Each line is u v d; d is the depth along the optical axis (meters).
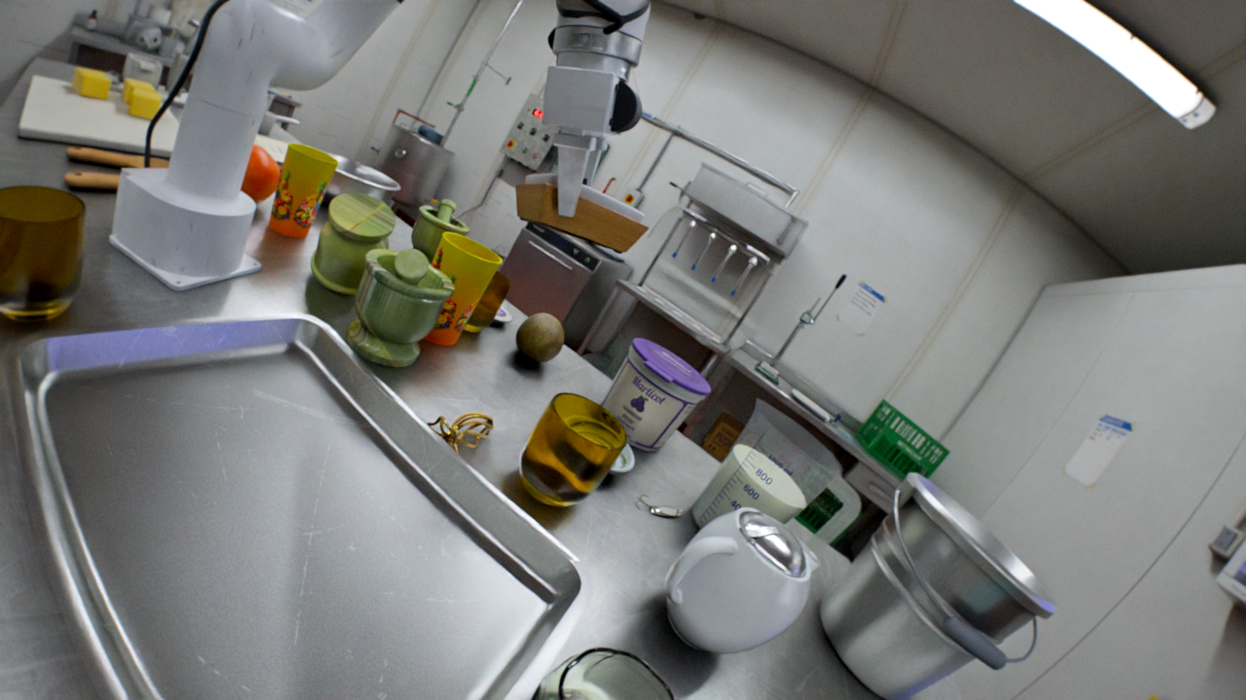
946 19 1.344
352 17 0.357
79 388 0.175
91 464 0.152
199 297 0.321
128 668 0.099
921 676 0.304
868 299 2.485
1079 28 0.791
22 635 0.076
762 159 2.672
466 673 0.199
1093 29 0.747
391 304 0.382
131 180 0.270
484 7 3.480
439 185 3.859
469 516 0.304
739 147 2.726
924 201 2.253
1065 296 1.687
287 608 0.174
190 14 0.682
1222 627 0.325
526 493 0.370
